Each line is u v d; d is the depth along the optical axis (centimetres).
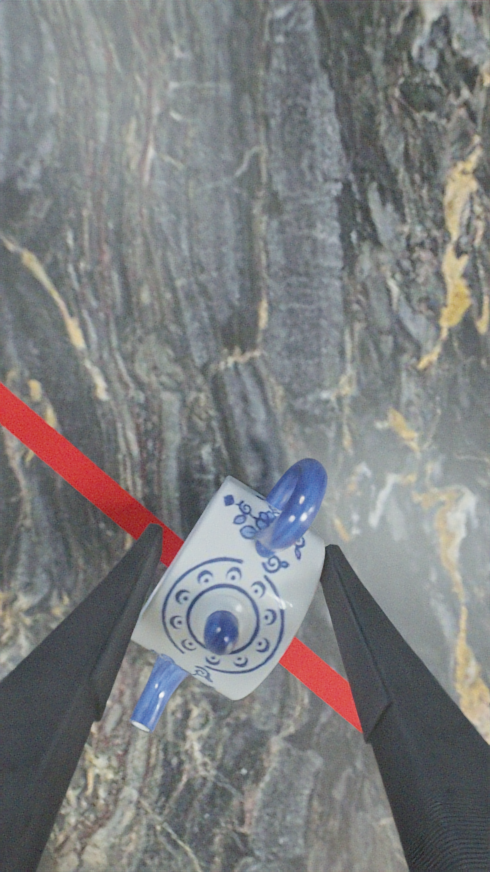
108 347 11.0
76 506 11.3
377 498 11.3
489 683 11.6
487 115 10.6
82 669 5.1
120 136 10.6
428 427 11.1
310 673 11.6
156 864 12.0
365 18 10.4
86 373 11.0
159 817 11.9
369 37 10.4
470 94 10.5
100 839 12.0
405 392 11.1
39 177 10.7
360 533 11.3
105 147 10.6
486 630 11.5
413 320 10.9
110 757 11.8
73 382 11.1
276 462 11.2
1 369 11.0
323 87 10.5
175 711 11.7
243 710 11.7
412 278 10.8
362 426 11.1
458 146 10.6
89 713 5.3
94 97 10.6
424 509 11.3
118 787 11.9
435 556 11.4
